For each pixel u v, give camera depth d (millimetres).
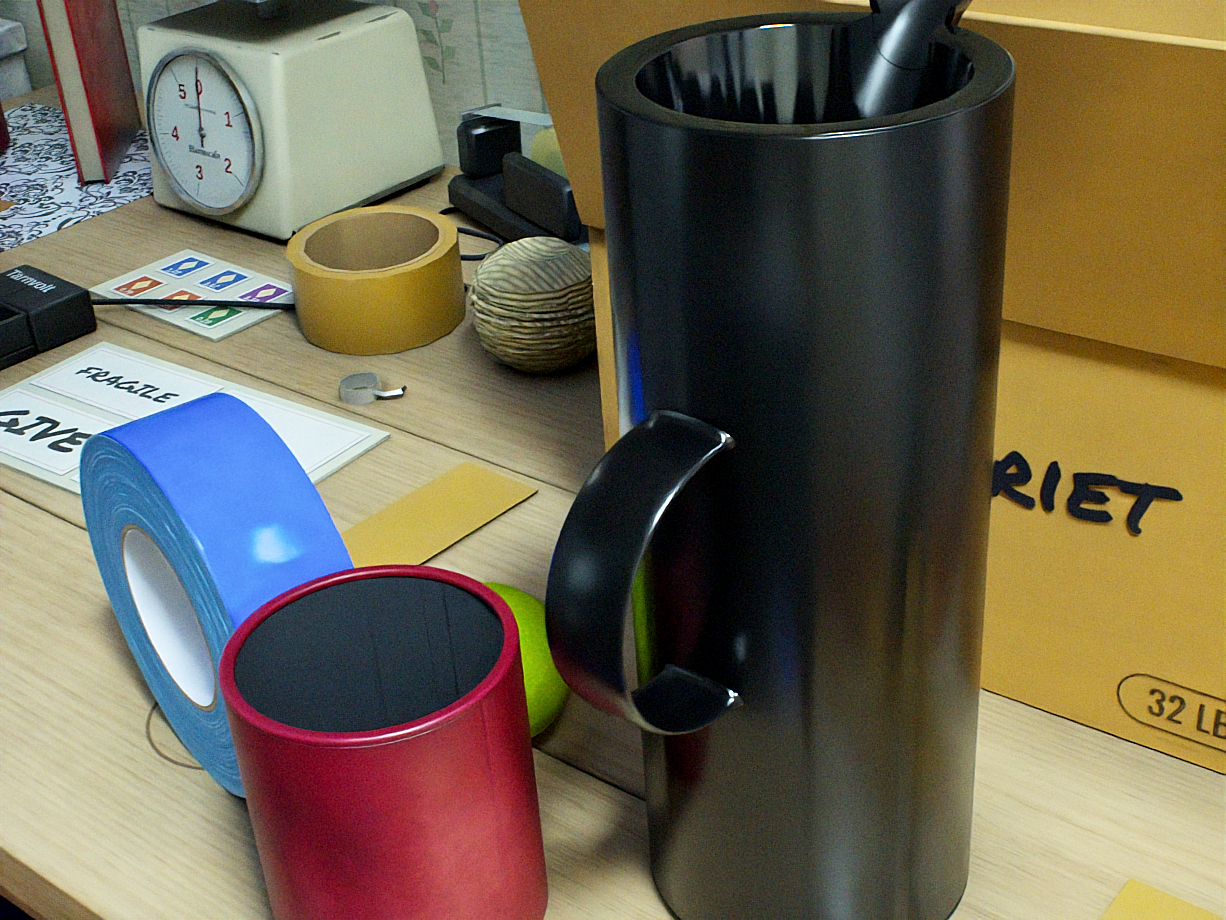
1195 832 565
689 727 456
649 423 437
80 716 657
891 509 436
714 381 422
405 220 967
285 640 531
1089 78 472
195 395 887
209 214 1102
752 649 460
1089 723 614
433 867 491
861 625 453
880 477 430
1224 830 565
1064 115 485
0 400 896
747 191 392
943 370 423
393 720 566
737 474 433
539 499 779
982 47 433
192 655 621
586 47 581
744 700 471
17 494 814
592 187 630
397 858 485
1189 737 590
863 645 456
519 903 523
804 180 387
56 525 785
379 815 476
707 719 462
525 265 861
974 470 451
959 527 455
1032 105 490
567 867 569
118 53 1244
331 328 919
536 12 583
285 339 948
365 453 828
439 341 934
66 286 964
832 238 395
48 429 864
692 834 512
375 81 1080
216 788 615
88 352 943
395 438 839
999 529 599
